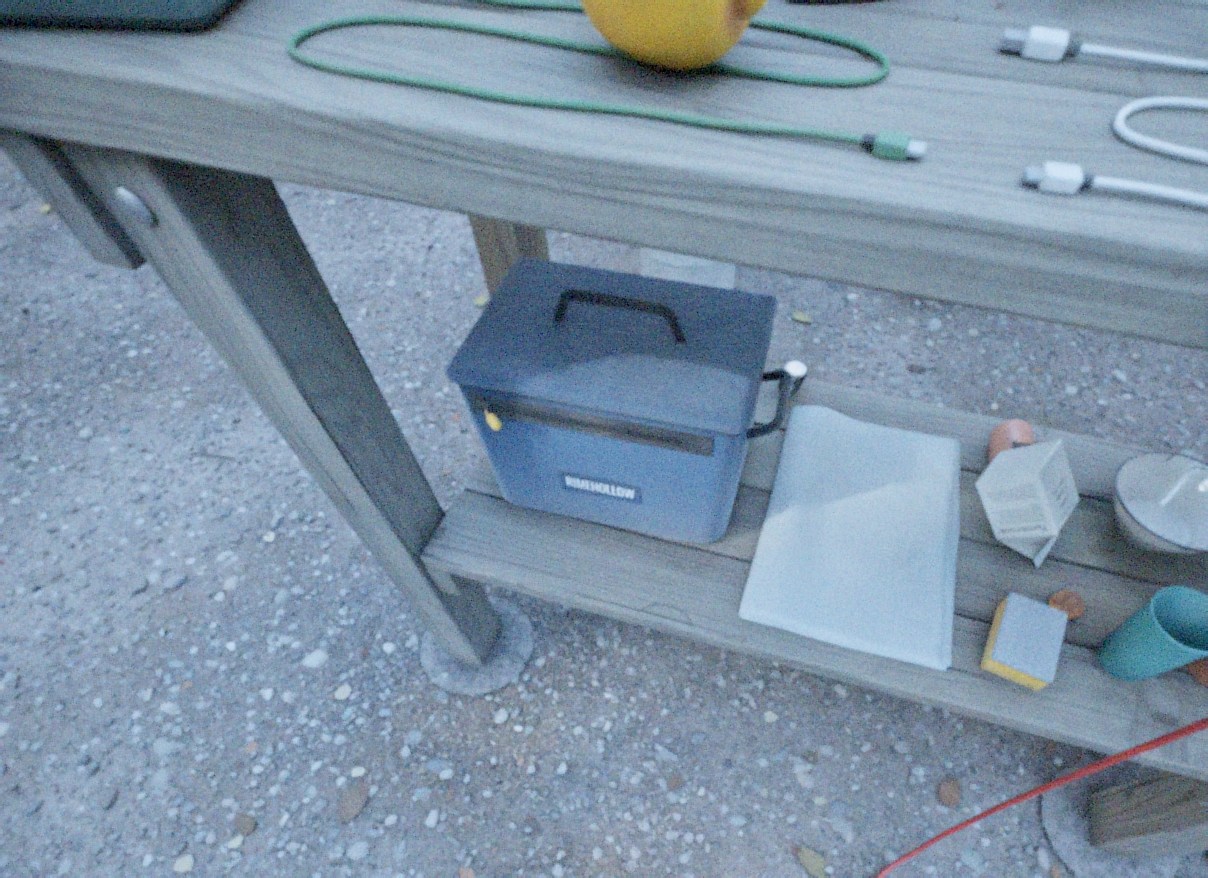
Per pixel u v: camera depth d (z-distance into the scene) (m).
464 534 0.740
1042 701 0.638
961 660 0.661
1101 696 0.641
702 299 0.634
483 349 0.594
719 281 1.327
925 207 0.234
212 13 0.303
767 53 0.299
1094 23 0.320
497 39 0.305
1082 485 0.783
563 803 0.913
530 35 0.300
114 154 0.348
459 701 0.989
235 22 0.314
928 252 0.246
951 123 0.264
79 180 0.370
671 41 0.255
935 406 0.853
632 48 0.265
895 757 0.950
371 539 0.701
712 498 0.649
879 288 0.265
